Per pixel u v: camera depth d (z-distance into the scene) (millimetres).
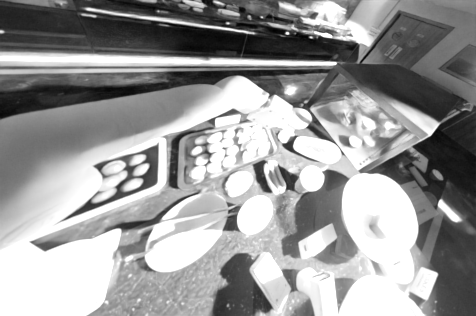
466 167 2207
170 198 423
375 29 3600
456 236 1325
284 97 2139
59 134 123
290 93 2268
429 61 2858
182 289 318
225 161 521
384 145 989
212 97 251
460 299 992
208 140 541
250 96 340
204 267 349
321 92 930
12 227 123
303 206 513
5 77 1177
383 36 3544
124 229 356
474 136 2418
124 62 1696
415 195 816
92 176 164
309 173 564
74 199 150
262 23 2348
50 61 1411
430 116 661
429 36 2888
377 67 1060
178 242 362
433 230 1302
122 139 153
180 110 206
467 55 2468
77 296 250
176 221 379
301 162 643
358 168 775
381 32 3514
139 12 1520
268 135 693
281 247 417
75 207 154
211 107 248
